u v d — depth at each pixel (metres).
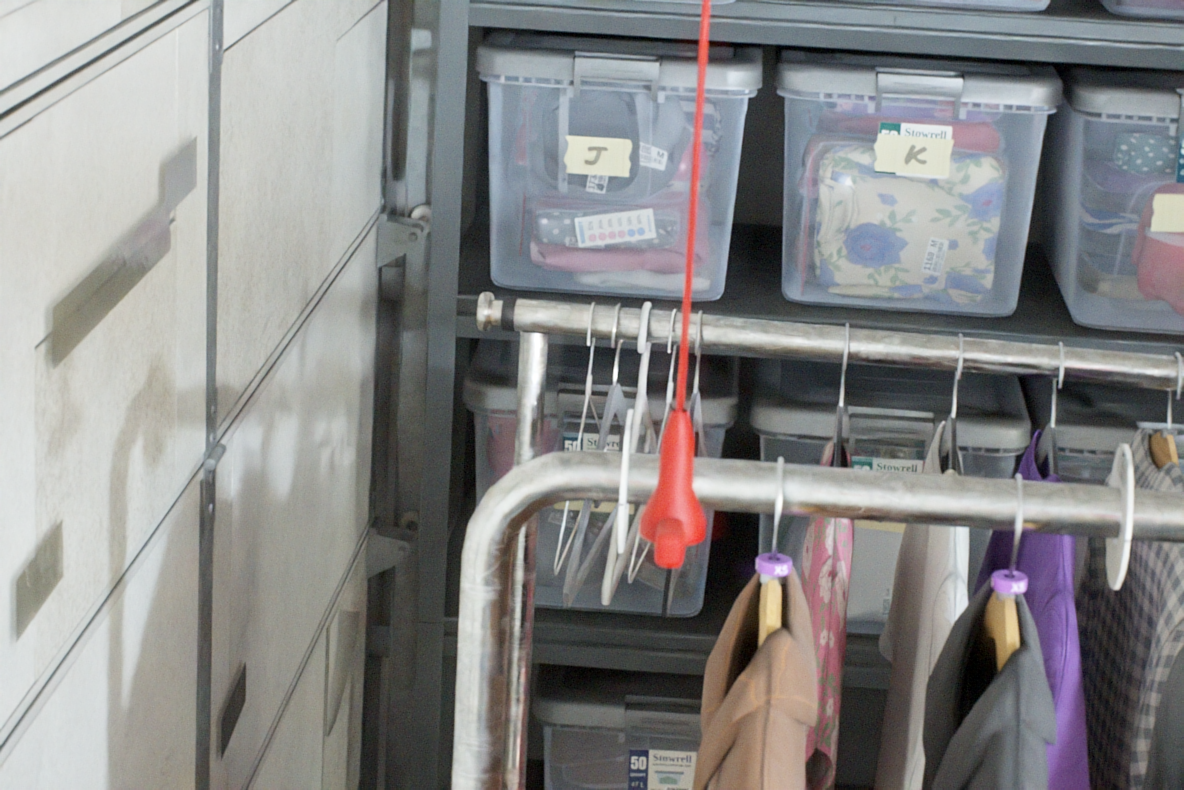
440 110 3.597
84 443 2.156
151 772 2.516
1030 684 1.630
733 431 4.450
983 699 1.647
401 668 4.108
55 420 2.060
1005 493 1.683
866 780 4.595
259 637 3.054
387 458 4.498
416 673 3.812
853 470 1.698
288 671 3.278
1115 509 1.677
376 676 4.554
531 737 4.620
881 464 3.710
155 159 2.349
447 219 3.635
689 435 1.363
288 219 3.054
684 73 3.581
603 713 3.854
